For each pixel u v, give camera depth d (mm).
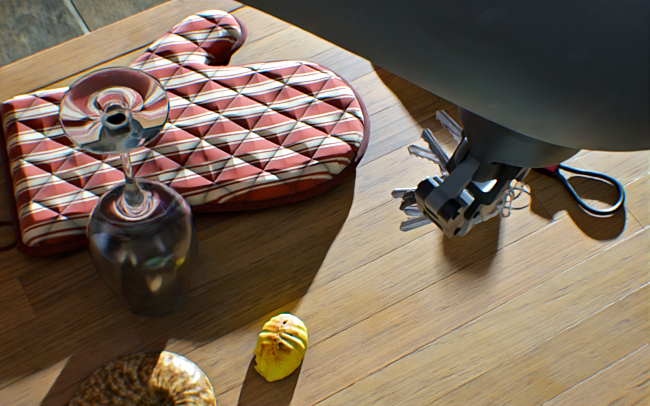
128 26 1050
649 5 336
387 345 872
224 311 885
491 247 924
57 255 910
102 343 867
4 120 958
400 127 991
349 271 908
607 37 338
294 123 958
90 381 839
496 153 563
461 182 587
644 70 350
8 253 910
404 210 711
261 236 925
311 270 908
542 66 343
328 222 934
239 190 922
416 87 1017
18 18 2271
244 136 948
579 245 927
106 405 821
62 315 880
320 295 895
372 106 1004
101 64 1025
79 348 865
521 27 332
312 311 887
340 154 941
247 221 933
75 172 925
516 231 934
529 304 895
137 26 1050
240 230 928
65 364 857
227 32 1016
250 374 856
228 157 936
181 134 943
